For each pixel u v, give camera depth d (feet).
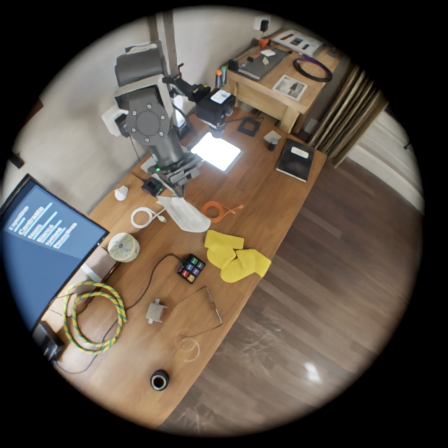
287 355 3.959
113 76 1.749
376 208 5.353
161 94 0.806
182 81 2.129
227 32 2.699
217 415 3.479
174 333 1.990
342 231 5.052
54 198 1.133
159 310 1.981
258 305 4.347
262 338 4.090
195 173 1.128
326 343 4.043
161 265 2.247
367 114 4.112
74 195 2.207
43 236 1.197
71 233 1.430
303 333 4.130
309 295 4.440
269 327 4.176
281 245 4.872
